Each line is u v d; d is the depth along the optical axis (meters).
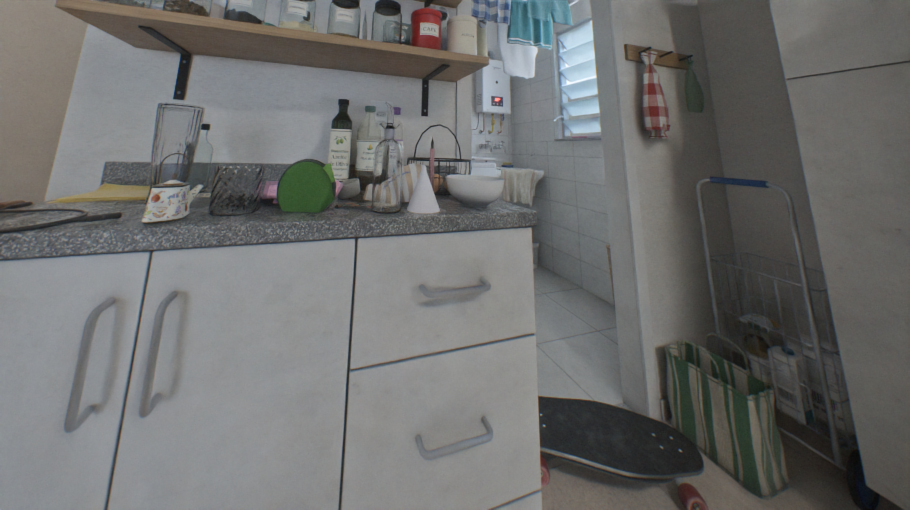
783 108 1.292
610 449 0.898
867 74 0.868
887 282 0.812
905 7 0.818
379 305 0.496
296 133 0.876
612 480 0.904
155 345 0.373
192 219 0.463
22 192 1.787
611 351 1.498
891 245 0.810
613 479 0.907
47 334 0.369
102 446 0.369
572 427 0.966
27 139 1.791
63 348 0.371
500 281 0.571
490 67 3.057
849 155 0.887
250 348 0.431
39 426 0.355
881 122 0.840
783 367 1.039
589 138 2.201
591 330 1.671
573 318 1.787
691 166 1.403
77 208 0.513
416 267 0.525
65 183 0.698
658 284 1.223
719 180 1.215
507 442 0.526
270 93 0.871
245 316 0.435
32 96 1.800
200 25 0.622
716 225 1.393
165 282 0.413
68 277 0.383
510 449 0.526
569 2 2.240
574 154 2.362
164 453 0.385
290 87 0.891
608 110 1.357
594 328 1.691
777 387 1.041
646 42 1.444
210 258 0.433
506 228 0.594
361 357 0.475
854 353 0.852
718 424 0.966
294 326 0.453
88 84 0.741
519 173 2.539
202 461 0.395
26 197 1.814
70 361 0.372
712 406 0.984
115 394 0.380
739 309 1.351
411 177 0.684
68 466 0.357
